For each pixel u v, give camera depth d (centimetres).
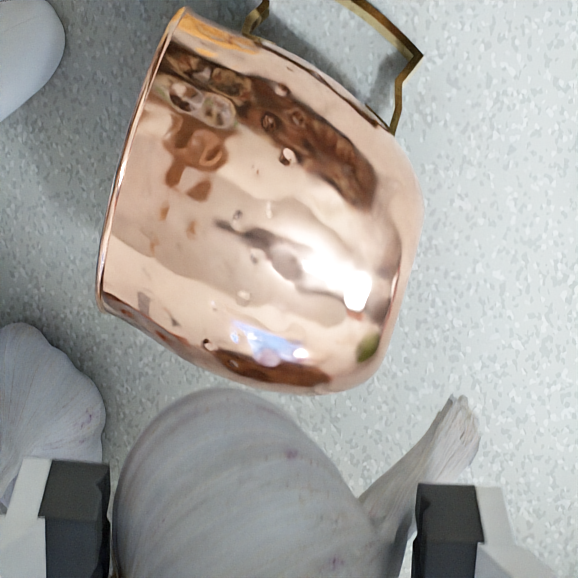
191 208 42.0
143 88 42.3
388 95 48.2
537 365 48.3
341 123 43.3
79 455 52.6
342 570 21.3
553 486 49.0
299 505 21.4
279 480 21.3
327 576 21.0
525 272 47.8
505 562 20.9
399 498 23.5
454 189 48.1
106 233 42.7
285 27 49.1
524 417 48.9
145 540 21.4
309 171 42.2
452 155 47.8
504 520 21.9
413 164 48.4
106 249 43.0
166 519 21.2
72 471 22.3
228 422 21.9
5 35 48.9
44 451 51.7
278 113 42.6
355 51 48.3
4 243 55.5
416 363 50.0
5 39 48.8
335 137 42.9
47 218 54.5
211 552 20.9
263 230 41.8
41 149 53.9
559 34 45.6
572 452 48.5
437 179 48.2
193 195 41.9
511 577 20.6
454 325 49.1
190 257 42.2
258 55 43.9
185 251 42.2
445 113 47.6
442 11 46.9
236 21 49.8
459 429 24.8
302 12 48.8
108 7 51.5
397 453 51.0
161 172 42.1
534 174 46.9
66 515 21.3
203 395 22.3
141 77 51.6
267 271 42.0
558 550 49.5
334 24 48.4
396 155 44.3
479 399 49.4
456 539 21.4
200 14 50.2
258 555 21.0
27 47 49.5
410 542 51.6
